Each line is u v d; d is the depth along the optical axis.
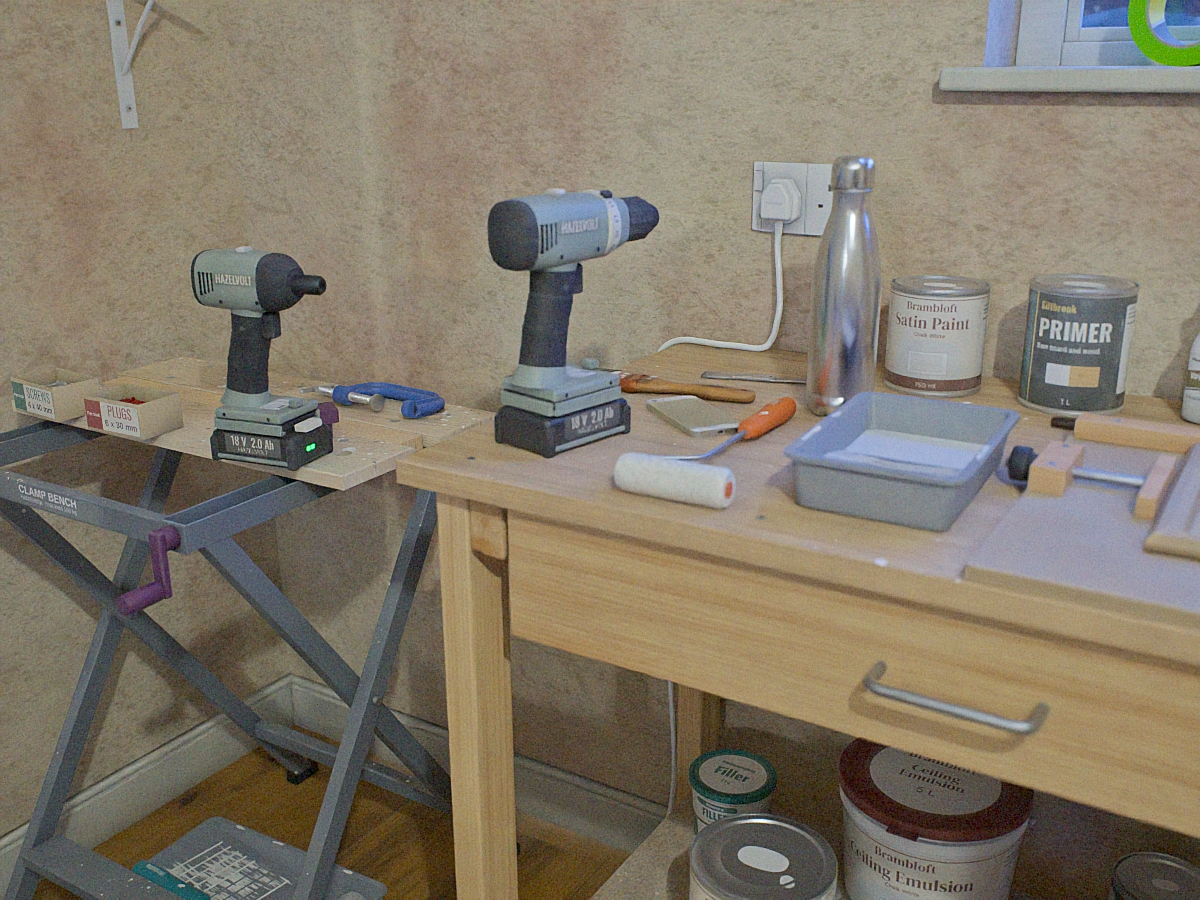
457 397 1.872
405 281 1.865
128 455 1.891
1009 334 1.392
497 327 1.792
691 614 0.996
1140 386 1.331
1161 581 0.815
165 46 1.828
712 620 0.986
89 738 1.914
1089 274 1.282
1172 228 1.271
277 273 1.277
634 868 1.503
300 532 2.159
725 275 1.567
